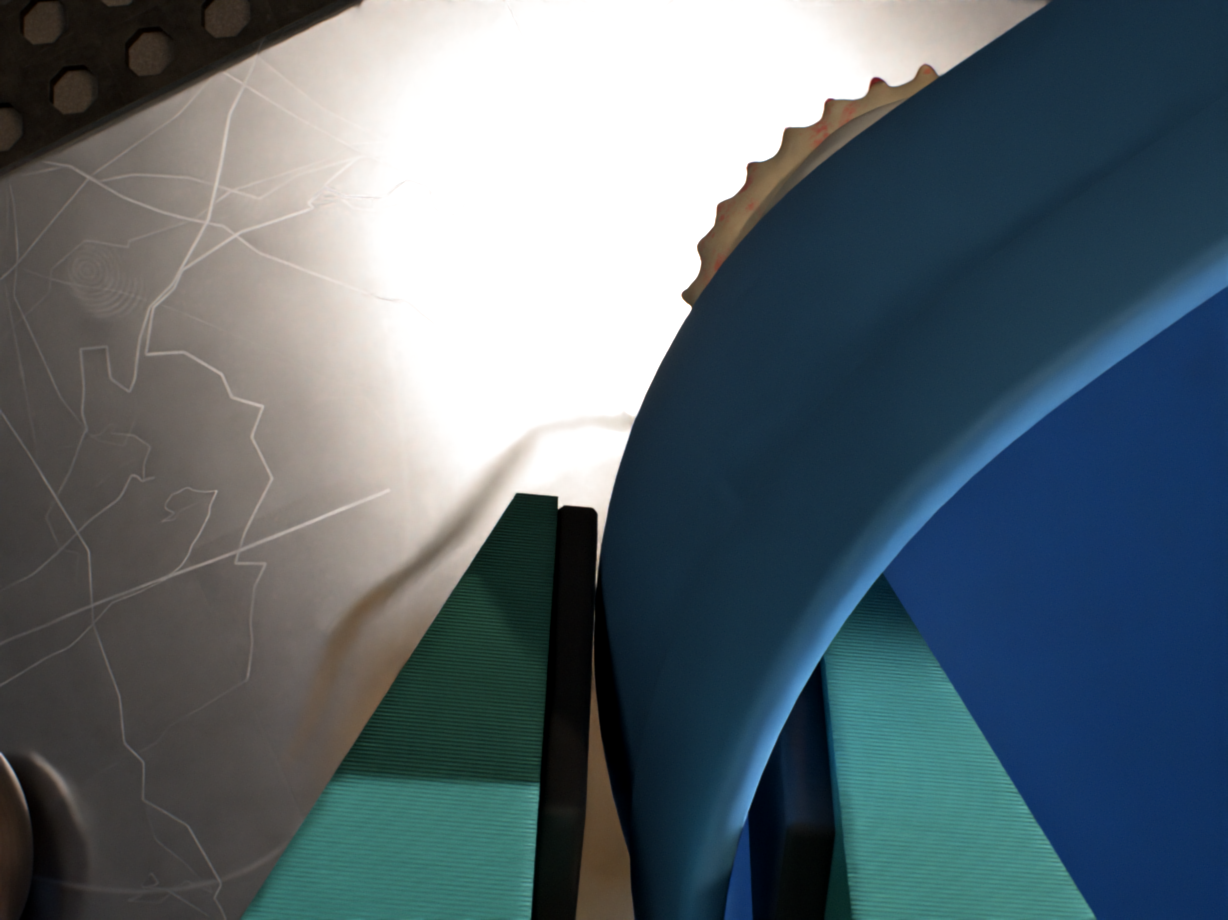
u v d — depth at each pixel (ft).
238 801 1.513
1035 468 0.643
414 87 1.565
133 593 1.538
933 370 0.486
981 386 0.477
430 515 1.526
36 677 1.537
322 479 1.536
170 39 4.766
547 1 1.564
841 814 0.484
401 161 1.559
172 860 1.512
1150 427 0.646
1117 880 0.693
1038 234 0.495
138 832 1.517
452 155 1.556
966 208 0.517
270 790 1.512
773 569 0.491
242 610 1.530
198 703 1.524
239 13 4.759
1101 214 0.490
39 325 1.568
